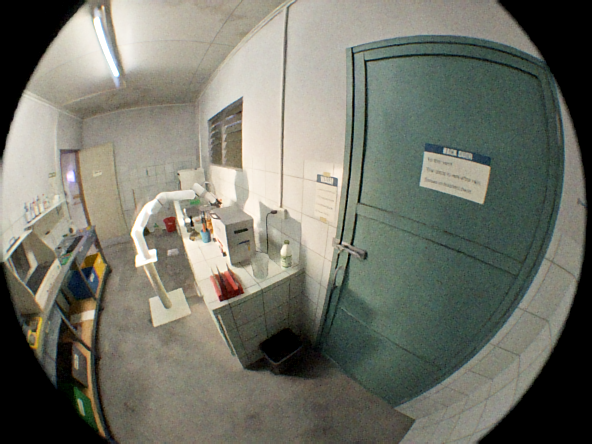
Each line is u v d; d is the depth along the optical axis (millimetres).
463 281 408
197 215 2239
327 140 766
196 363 991
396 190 586
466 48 195
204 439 370
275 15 744
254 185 1404
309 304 1147
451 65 280
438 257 488
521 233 221
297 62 766
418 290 560
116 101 1587
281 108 932
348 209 766
